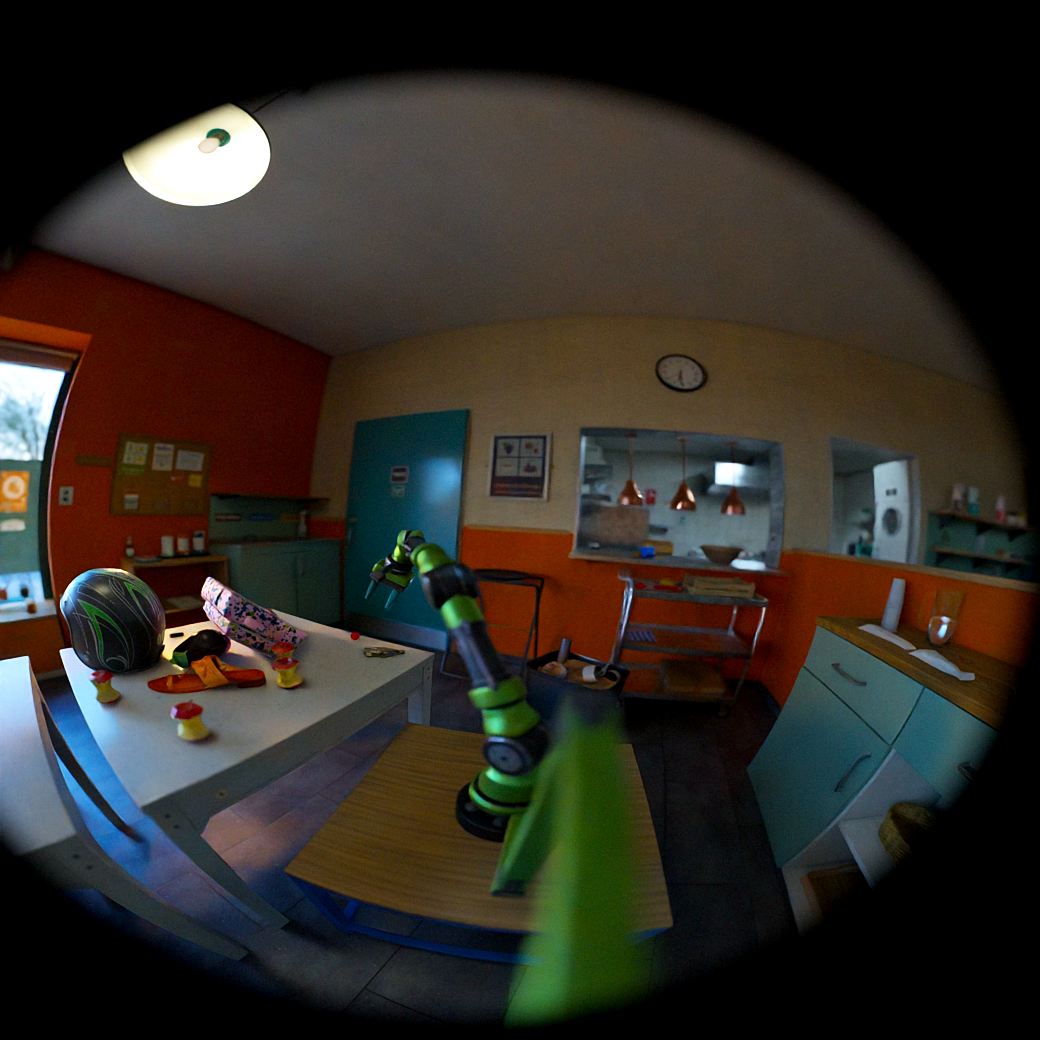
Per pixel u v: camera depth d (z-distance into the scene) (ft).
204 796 0.944
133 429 4.838
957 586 1.058
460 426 7.834
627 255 3.835
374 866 0.986
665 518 17.602
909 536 3.756
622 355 6.330
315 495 10.016
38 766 0.486
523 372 7.290
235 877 0.853
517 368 7.334
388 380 8.757
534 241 3.917
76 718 2.631
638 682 5.789
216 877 0.752
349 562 9.397
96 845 0.391
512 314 6.920
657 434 6.502
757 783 2.330
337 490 9.642
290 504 9.398
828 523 4.793
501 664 1.561
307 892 0.848
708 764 3.397
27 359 2.335
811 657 2.457
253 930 0.776
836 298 2.488
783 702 4.190
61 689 3.080
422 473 8.309
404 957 0.811
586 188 2.250
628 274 4.458
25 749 0.516
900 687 0.993
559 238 3.721
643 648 5.210
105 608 1.510
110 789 1.748
